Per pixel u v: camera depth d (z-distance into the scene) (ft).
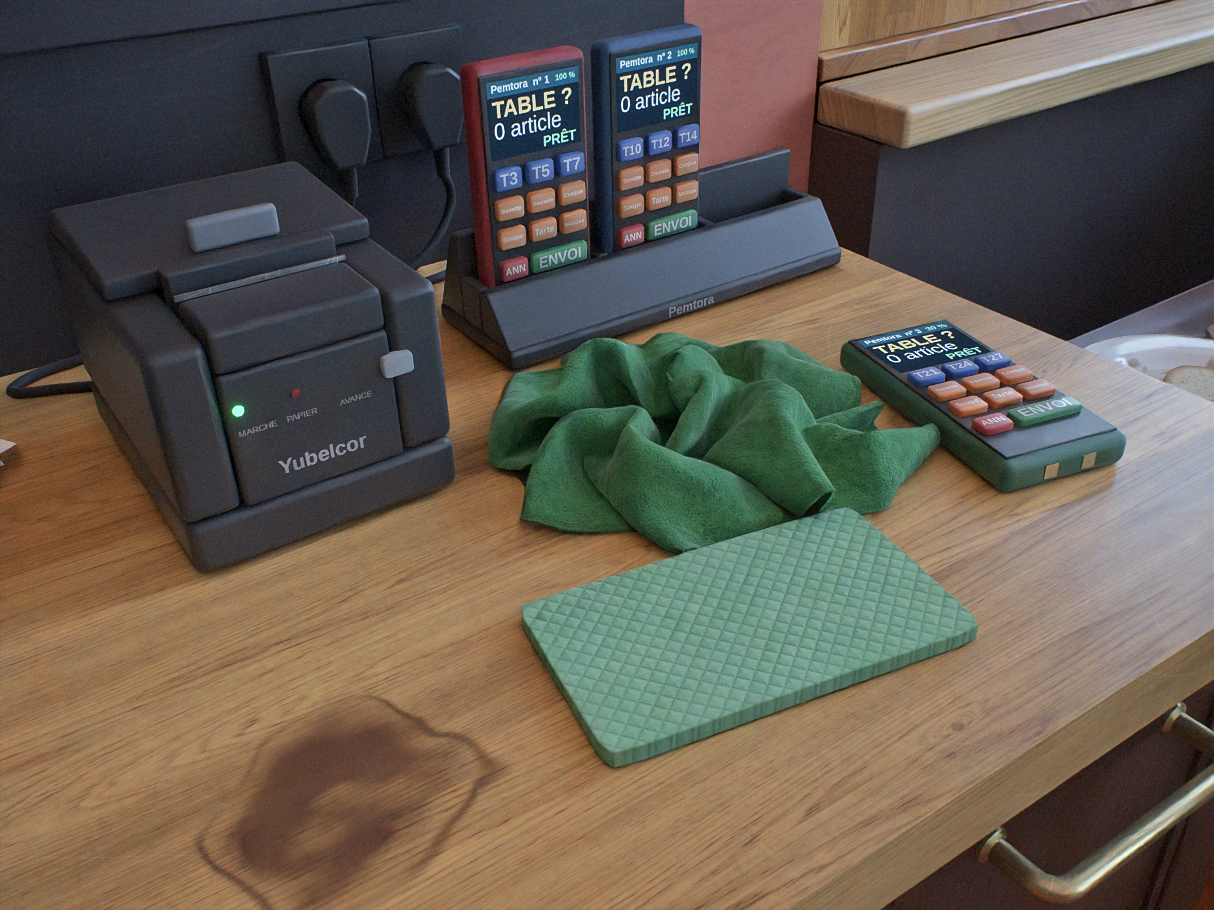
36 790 1.454
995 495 1.946
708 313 2.585
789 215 2.713
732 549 1.782
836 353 2.402
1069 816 1.965
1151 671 1.588
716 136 3.226
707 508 1.842
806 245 2.718
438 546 1.865
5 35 2.123
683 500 1.846
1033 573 1.765
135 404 1.741
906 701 1.541
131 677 1.623
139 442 1.847
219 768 1.474
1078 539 1.836
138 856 1.363
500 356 2.374
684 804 1.403
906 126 3.131
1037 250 3.873
